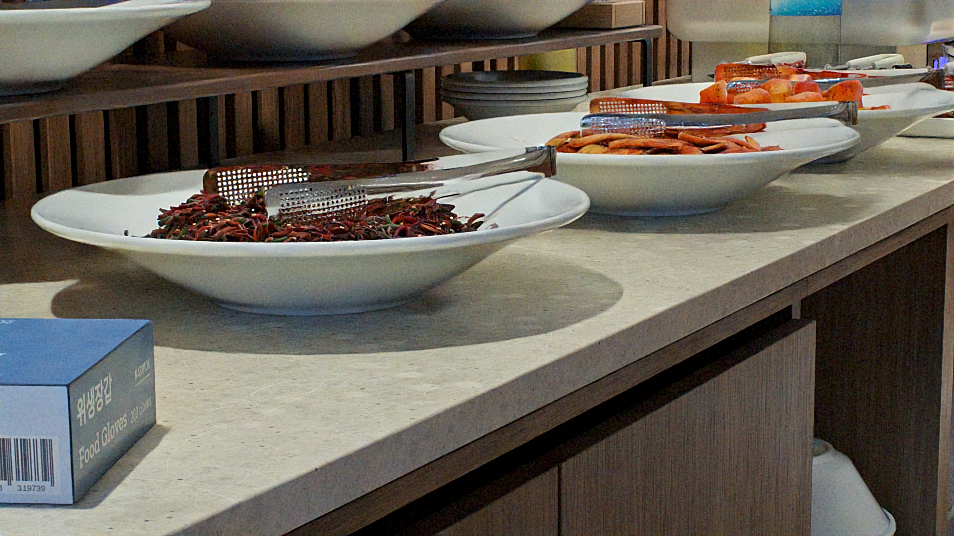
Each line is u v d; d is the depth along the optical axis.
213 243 0.915
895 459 1.779
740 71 1.817
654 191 1.317
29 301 1.065
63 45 1.125
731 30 2.329
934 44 2.396
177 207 1.034
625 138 1.367
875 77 1.788
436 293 1.080
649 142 1.331
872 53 2.267
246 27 1.408
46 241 1.273
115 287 1.106
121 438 0.743
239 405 0.827
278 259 0.924
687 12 2.351
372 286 0.984
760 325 1.368
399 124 2.009
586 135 1.417
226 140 1.751
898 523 1.788
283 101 1.818
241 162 1.704
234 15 1.390
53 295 1.082
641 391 1.214
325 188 1.038
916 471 1.771
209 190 1.115
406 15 1.456
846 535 1.630
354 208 1.050
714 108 1.490
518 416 0.883
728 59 2.360
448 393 0.846
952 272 1.748
